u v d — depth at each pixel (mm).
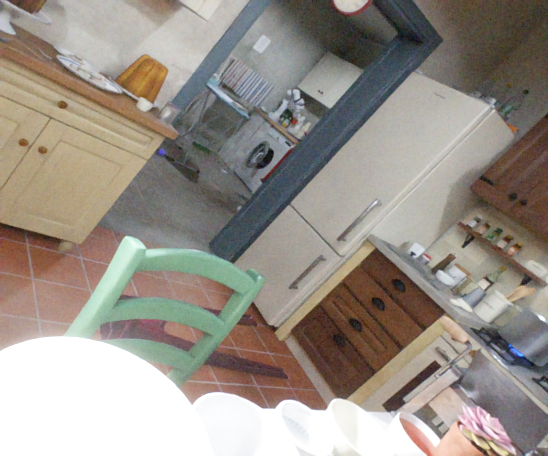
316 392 2572
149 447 378
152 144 2035
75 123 1837
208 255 976
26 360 365
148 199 3514
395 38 2983
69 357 397
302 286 2762
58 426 344
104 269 2329
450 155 2512
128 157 2028
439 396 876
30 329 1693
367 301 2532
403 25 2757
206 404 528
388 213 2628
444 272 2923
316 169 3088
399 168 2610
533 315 2253
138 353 1023
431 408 915
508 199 2533
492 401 817
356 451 629
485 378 812
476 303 2551
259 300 2949
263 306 2908
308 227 2899
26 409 340
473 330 2170
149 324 2134
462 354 906
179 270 951
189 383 1978
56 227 2101
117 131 1934
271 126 6121
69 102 1781
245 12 2229
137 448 370
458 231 2959
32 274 1963
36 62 1607
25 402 343
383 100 2946
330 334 2612
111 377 410
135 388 416
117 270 838
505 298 2499
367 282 2575
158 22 2111
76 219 2125
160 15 2096
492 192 2605
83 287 2098
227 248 3326
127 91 2006
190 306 1022
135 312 931
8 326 1643
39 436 328
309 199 2979
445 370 917
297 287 2774
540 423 727
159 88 2096
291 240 2954
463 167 2631
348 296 2623
